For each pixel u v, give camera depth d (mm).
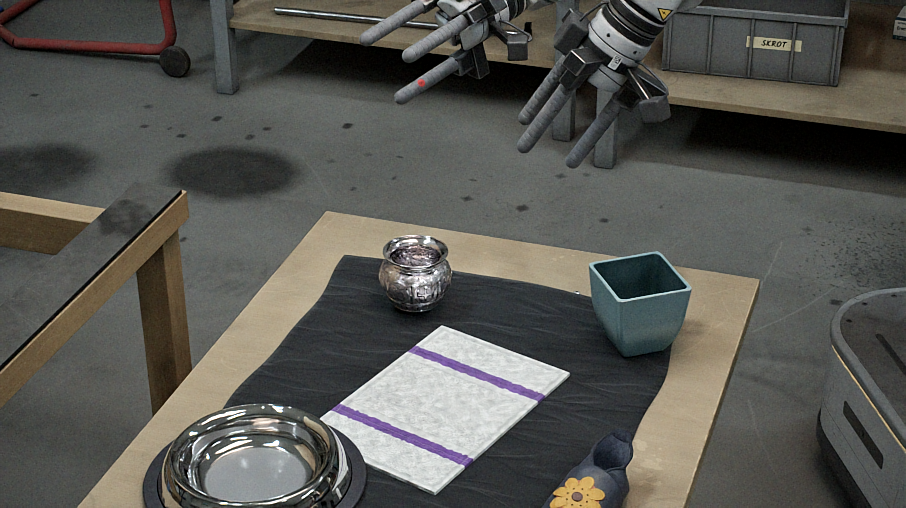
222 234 3239
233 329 1889
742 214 3297
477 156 3530
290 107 3753
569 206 3331
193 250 3185
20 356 1779
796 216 3289
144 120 3697
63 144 3592
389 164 3500
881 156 3518
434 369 1806
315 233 2084
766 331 2921
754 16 3358
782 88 3388
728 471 2571
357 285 1967
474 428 1710
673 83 3414
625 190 3390
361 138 3610
